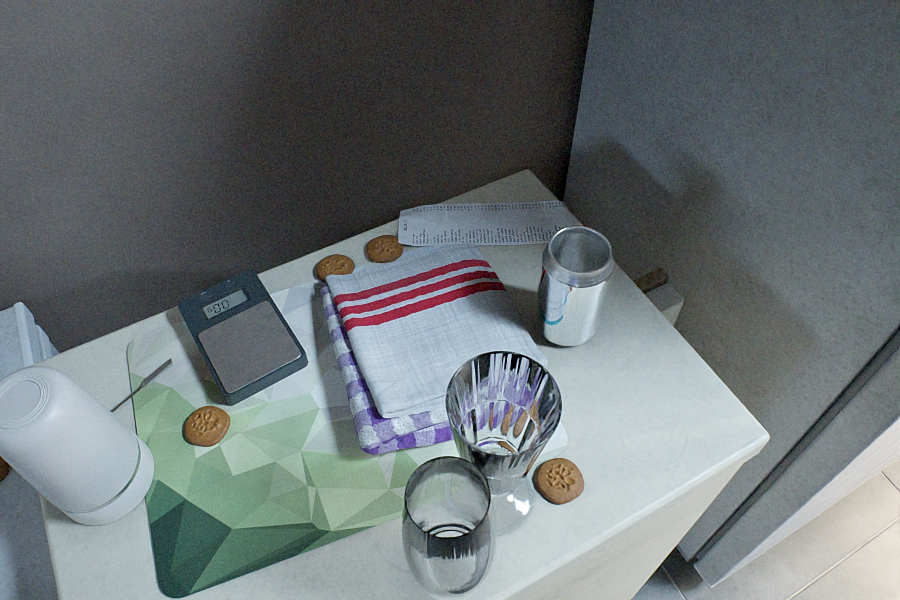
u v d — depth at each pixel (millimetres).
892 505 1508
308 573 548
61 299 937
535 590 603
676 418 628
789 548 1457
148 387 656
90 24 702
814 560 1439
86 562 554
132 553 559
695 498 672
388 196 1113
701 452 606
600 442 615
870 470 1246
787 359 897
